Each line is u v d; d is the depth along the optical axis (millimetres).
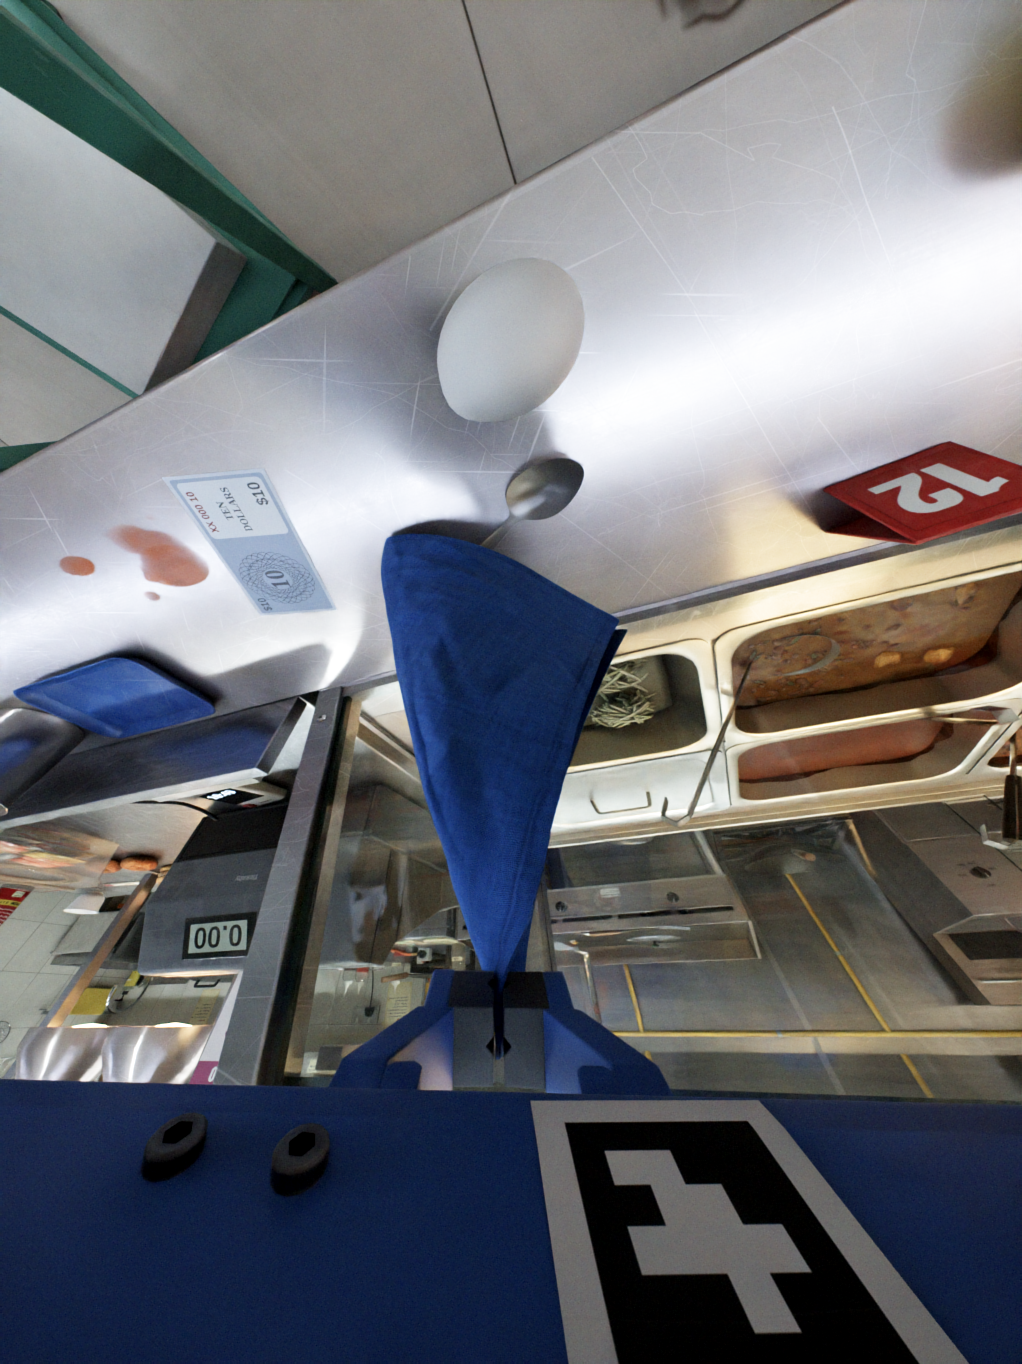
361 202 664
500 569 255
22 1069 648
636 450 263
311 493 283
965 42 154
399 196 659
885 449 264
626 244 193
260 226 468
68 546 313
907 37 153
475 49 560
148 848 862
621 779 630
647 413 247
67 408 882
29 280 573
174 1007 2648
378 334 218
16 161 494
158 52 559
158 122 533
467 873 123
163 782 409
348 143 619
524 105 594
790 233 191
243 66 568
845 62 157
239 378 232
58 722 482
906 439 260
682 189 180
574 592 351
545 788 140
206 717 491
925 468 255
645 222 188
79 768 511
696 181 179
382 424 251
